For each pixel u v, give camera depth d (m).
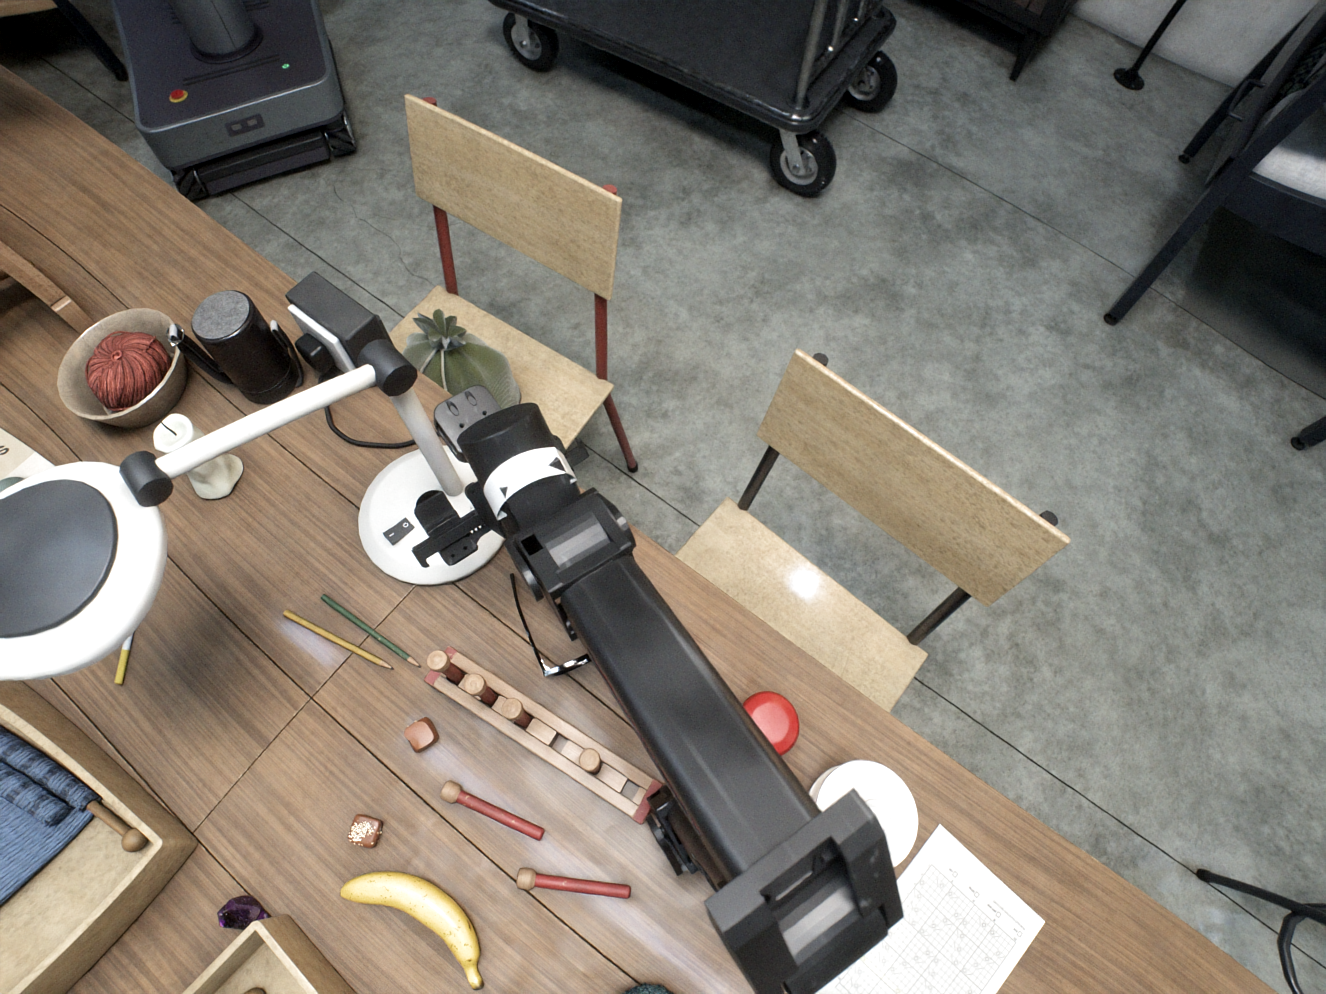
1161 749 1.482
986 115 2.331
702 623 0.796
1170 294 2.046
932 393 1.841
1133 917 0.686
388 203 2.011
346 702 0.740
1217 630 1.605
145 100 1.766
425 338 1.093
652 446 1.729
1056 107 2.387
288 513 0.824
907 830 0.668
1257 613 1.628
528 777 0.720
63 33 2.261
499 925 0.662
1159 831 1.407
